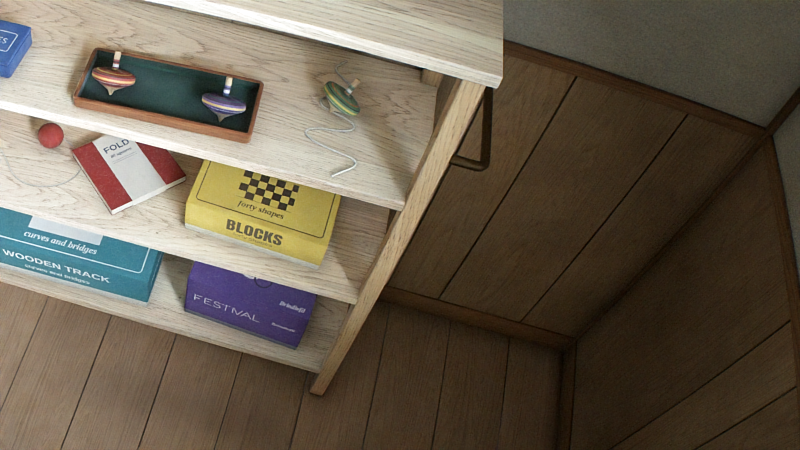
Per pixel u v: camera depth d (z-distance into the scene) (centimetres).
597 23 103.2
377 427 166.6
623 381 138.1
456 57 85.6
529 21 108.2
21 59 126.3
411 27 88.3
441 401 169.0
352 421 167.7
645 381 128.8
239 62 125.2
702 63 100.0
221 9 91.2
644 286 139.5
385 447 164.1
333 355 153.7
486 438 163.7
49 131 150.1
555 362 172.1
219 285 156.1
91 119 119.7
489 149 101.2
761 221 101.2
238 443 166.4
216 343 166.7
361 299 133.8
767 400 89.0
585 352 160.9
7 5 134.0
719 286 110.4
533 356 173.3
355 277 137.1
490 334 177.0
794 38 88.8
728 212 112.3
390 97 120.7
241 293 155.0
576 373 162.8
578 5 102.3
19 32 125.2
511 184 137.4
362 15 89.4
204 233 142.5
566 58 110.5
